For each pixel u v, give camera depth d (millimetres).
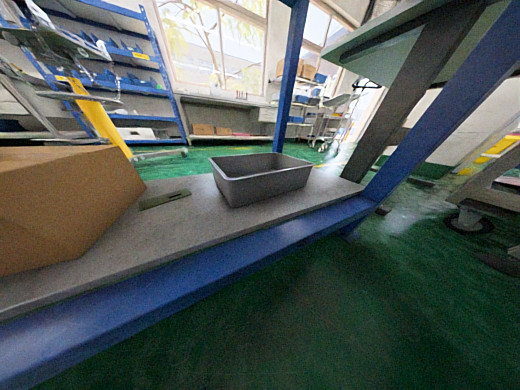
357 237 414
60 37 508
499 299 272
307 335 212
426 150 223
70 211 137
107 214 180
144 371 176
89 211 157
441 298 269
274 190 270
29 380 93
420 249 383
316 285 281
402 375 181
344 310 244
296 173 279
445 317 241
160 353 190
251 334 211
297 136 3293
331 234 421
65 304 116
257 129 2795
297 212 238
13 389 90
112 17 1209
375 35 425
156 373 175
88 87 1492
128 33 1393
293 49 444
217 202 251
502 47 150
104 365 179
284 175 259
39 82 1164
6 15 1078
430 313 245
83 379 168
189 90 1925
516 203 342
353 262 334
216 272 146
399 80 405
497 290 288
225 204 246
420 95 385
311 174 439
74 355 100
